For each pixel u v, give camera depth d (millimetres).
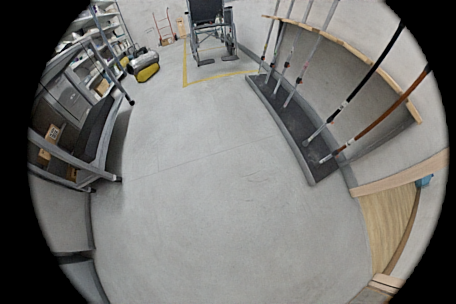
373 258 301
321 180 616
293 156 684
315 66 556
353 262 346
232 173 642
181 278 376
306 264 409
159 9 1200
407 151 173
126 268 331
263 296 336
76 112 411
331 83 509
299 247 461
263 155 687
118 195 552
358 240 414
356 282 248
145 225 494
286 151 698
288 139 700
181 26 1930
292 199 578
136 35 1526
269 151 698
